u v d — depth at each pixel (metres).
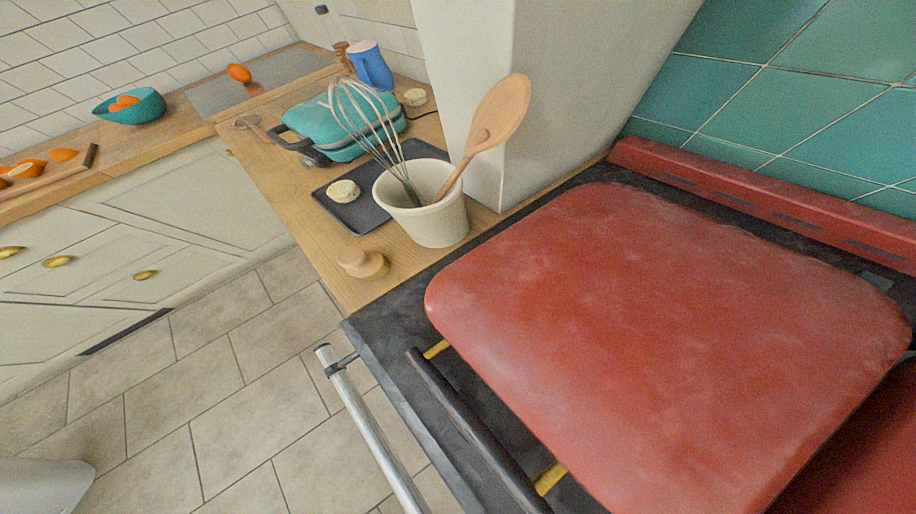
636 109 0.385
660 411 0.205
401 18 0.598
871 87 0.230
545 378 0.234
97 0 0.847
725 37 0.268
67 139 0.988
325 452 0.990
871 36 0.212
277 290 1.458
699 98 0.322
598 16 0.197
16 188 0.771
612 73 0.274
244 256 1.418
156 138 0.850
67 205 0.831
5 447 1.214
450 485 0.249
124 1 0.876
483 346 0.260
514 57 0.183
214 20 1.019
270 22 1.110
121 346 1.423
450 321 0.282
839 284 0.237
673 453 0.192
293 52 1.117
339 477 0.940
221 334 1.359
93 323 1.221
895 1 0.194
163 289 1.301
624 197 0.330
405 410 0.291
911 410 0.197
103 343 1.406
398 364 0.323
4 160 0.976
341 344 1.218
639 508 0.184
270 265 1.571
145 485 1.030
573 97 0.268
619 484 0.191
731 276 0.252
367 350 0.336
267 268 1.562
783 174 0.321
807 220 0.310
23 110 0.936
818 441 0.191
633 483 0.189
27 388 1.364
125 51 0.958
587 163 0.462
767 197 0.321
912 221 0.270
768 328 0.224
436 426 0.279
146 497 1.006
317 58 1.021
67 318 1.130
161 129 0.886
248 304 1.437
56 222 0.849
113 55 0.950
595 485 0.197
